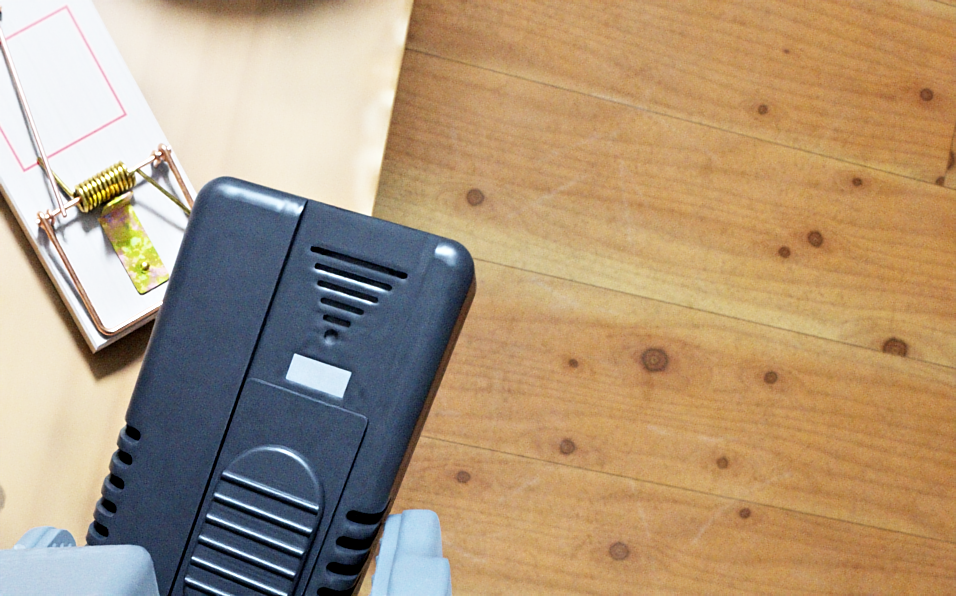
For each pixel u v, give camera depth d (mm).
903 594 1164
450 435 1082
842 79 1118
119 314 282
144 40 288
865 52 1119
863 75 1121
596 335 1097
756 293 1119
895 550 1159
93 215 279
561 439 1099
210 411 224
